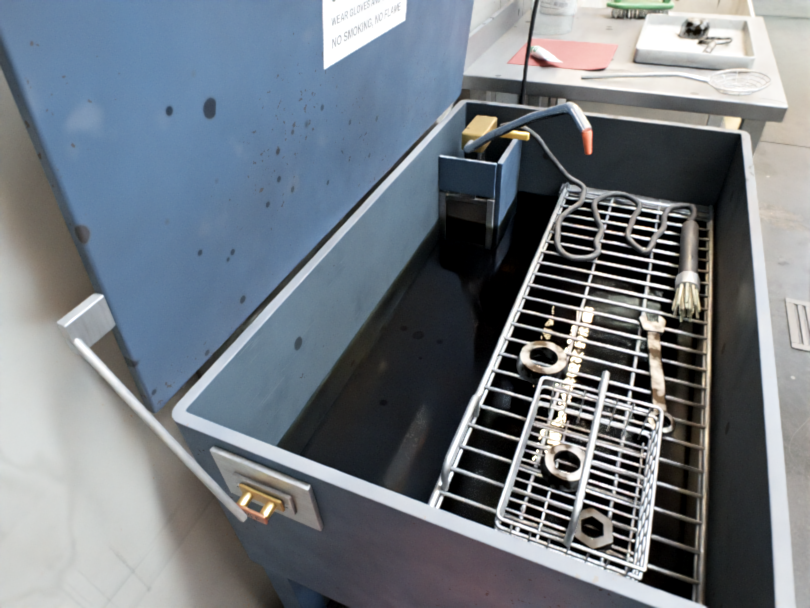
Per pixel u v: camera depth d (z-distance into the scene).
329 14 0.508
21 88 0.269
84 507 0.474
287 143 0.518
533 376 0.641
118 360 0.474
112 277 0.369
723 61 1.013
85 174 0.321
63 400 0.431
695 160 0.901
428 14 0.736
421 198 0.905
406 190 0.837
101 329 0.377
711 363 0.656
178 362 0.473
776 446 0.416
